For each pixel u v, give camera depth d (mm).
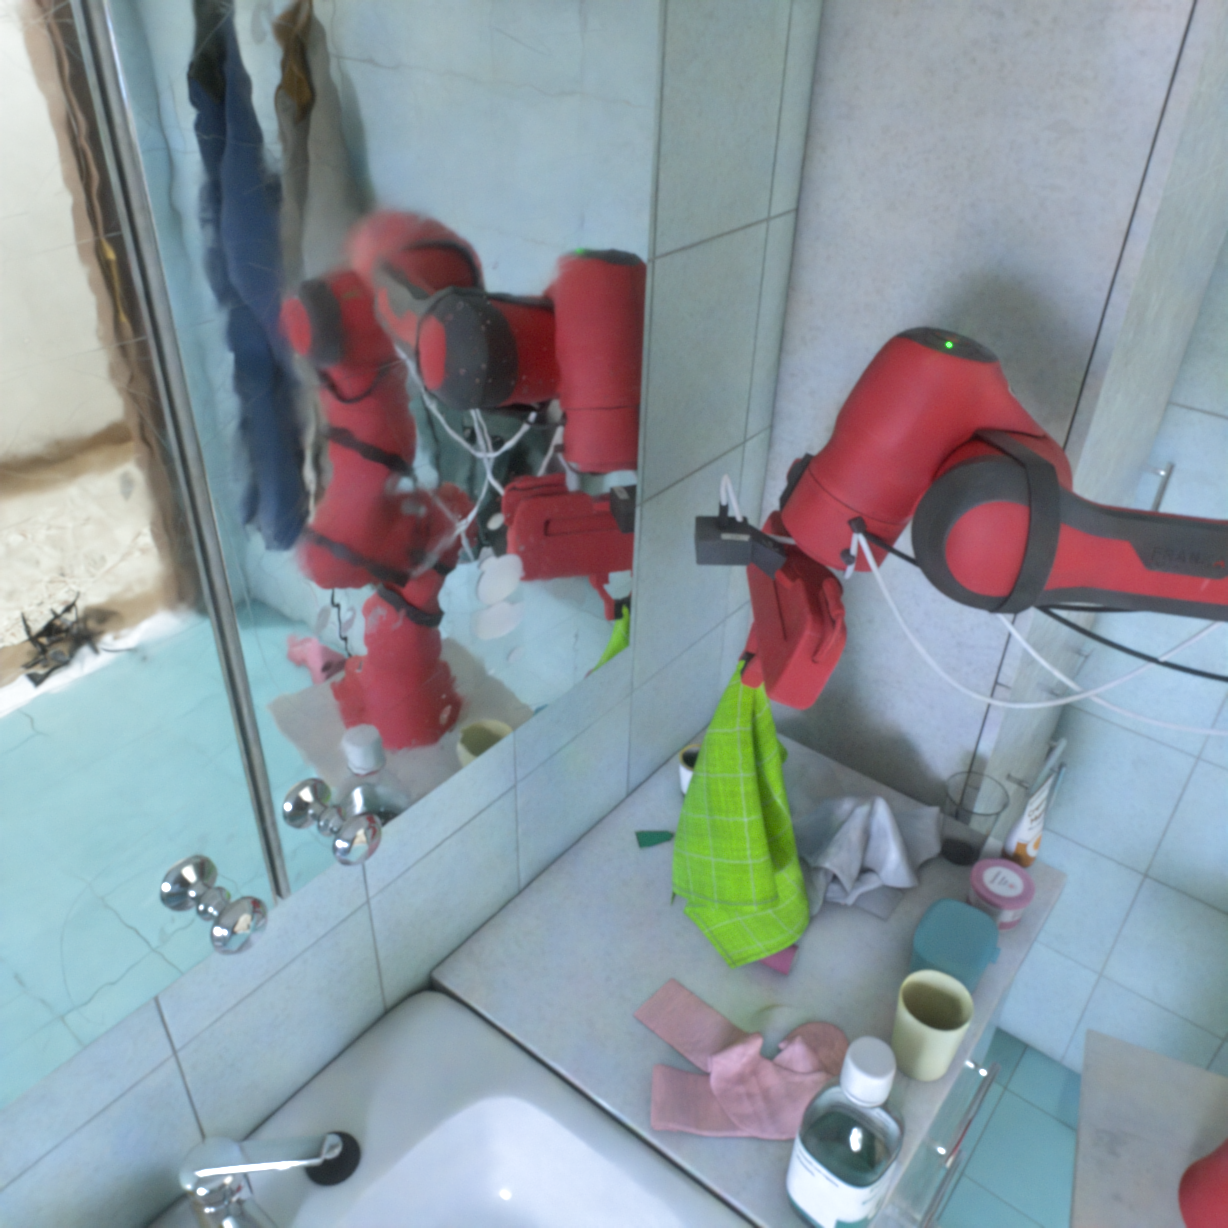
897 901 1198
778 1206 916
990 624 1200
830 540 789
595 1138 962
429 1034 1043
